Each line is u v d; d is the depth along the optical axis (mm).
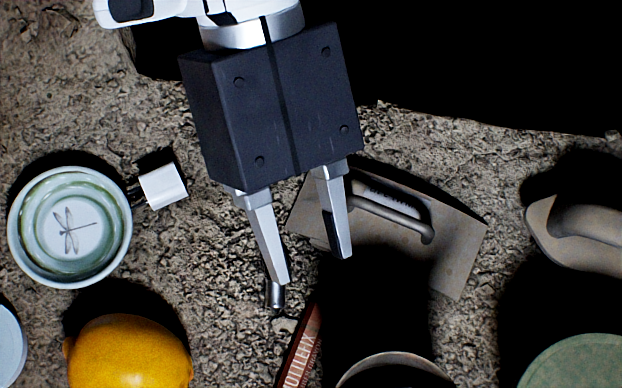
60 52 950
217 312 914
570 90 1933
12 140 946
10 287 921
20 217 915
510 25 1957
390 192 907
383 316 911
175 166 924
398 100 1030
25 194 914
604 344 794
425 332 908
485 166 935
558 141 938
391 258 897
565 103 1928
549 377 790
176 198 920
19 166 941
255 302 915
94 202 924
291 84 706
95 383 839
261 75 695
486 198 929
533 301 912
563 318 909
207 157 740
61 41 945
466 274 912
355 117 730
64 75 956
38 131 947
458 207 928
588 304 911
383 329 909
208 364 907
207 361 907
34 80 956
